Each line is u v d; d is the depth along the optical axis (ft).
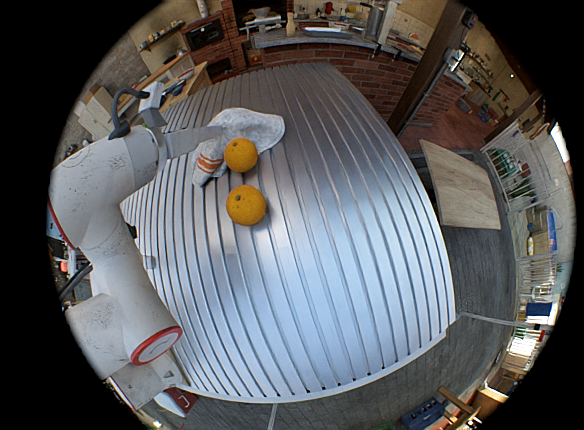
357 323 0.853
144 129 0.259
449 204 2.143
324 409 2.205
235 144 0.834
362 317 0.845
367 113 1.293
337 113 1.263
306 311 0.849
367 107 1.327
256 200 0.781
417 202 1.061
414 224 1.014
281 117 1.145
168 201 0.983
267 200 1.013
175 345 0.672
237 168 0.913
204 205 1.008
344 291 0.888
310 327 0.822
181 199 0.994
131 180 0.257
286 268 0.911
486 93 5.726
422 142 2.478
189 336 0.724
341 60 2.045
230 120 0.853
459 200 2.187
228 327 0.797
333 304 0.868
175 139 0.405
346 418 2.021
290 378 0.703
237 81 1.451
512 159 3.938
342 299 0.875
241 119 0.865
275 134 1.079
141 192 0.994
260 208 0.813
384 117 4.119
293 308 0.885
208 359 0.687
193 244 0.913
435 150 2.460
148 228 0.911
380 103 3.473
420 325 0.819
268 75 1.478
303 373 0.721
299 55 1.814
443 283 0.903
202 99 1.374
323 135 1.174
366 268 0.927
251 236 0.953
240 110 0.907
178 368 0.577
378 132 1.225
